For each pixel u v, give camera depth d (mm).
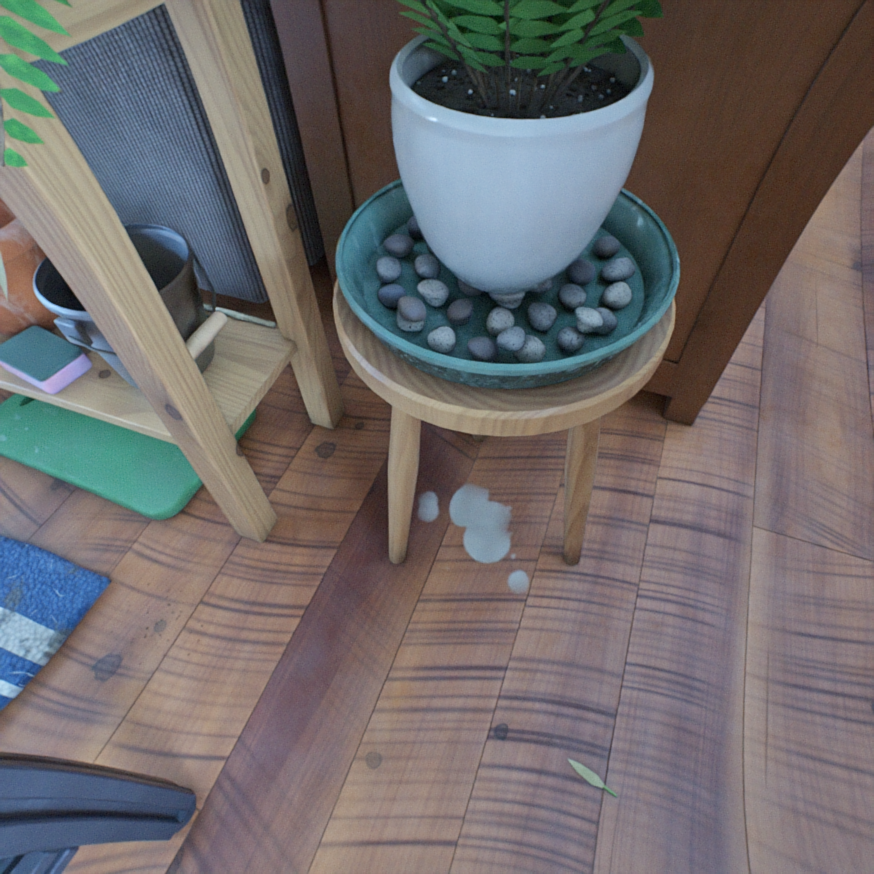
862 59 544
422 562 814
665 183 671
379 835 626
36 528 859
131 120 825
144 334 512
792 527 840
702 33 560
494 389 439
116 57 755
